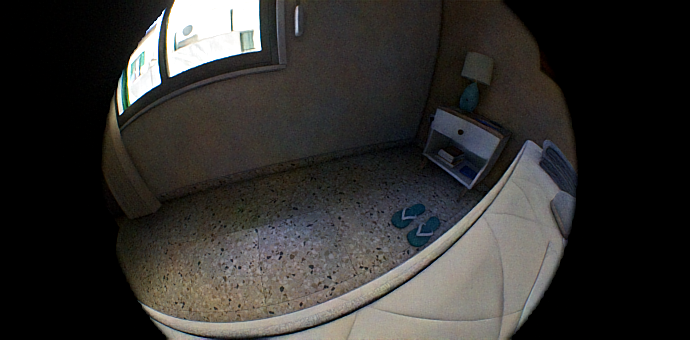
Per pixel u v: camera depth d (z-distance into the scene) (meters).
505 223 0.098
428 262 0.091
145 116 0.396
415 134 1.428
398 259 0.578
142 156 0.485
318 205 0.821
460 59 0.753
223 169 0.860
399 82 0.981
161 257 0.415
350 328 0.059
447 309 0.056
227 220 0.699
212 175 0.844
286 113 0.830
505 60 0.437
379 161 1.193
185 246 0.523
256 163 0.945
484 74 0.534
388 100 1.050
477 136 0.602
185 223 0.631
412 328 0.052
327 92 0.848
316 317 0.066
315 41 0.633
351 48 0.721
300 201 0.840
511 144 0.612
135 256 0.297
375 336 0.052
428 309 0.060
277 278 0.503
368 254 0.603
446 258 0.090
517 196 0.126
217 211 0.738
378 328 0.057
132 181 0.409
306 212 0.780
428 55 0.899
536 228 0.079
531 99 0.377
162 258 0.413
